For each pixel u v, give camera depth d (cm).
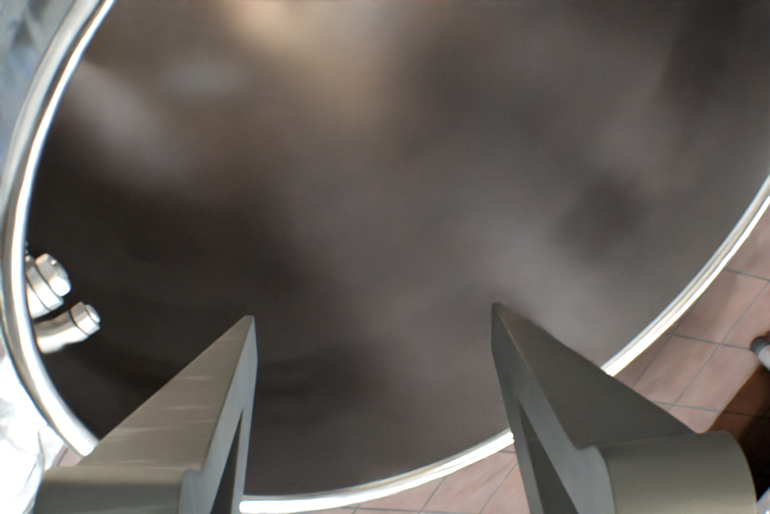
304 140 48.8
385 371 43.5
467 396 42.9
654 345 268.3
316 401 42.2
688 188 42.6
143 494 20.1
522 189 45.8
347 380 43.1
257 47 51.2
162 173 46.7
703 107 42.2
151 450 22.4
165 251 44.1
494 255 45.4
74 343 36.9
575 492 22.3
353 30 50.4
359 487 40.3
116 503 20.1
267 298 44.5
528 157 46.0
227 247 45.4
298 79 50.2
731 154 41.6
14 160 28.0
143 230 44.2
